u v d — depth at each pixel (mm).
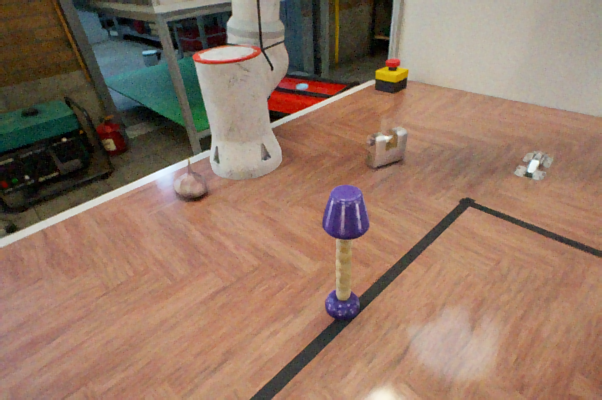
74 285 466
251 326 397
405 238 497
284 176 656
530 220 511
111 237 543
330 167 671
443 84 990
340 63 3945
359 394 329
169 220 568
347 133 788
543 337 363
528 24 784
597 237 474
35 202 2023
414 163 663
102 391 347
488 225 508
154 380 353
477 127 770
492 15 825
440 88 985
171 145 2524
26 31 2003
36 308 438
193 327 401
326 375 346
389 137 638
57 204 1990
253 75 570
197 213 579
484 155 670
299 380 343
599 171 601
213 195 619
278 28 651
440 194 577
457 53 923
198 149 2189
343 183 623
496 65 870
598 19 699
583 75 757
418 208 551
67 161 2053
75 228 567
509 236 487
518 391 322
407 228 514
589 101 772
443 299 409
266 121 639
